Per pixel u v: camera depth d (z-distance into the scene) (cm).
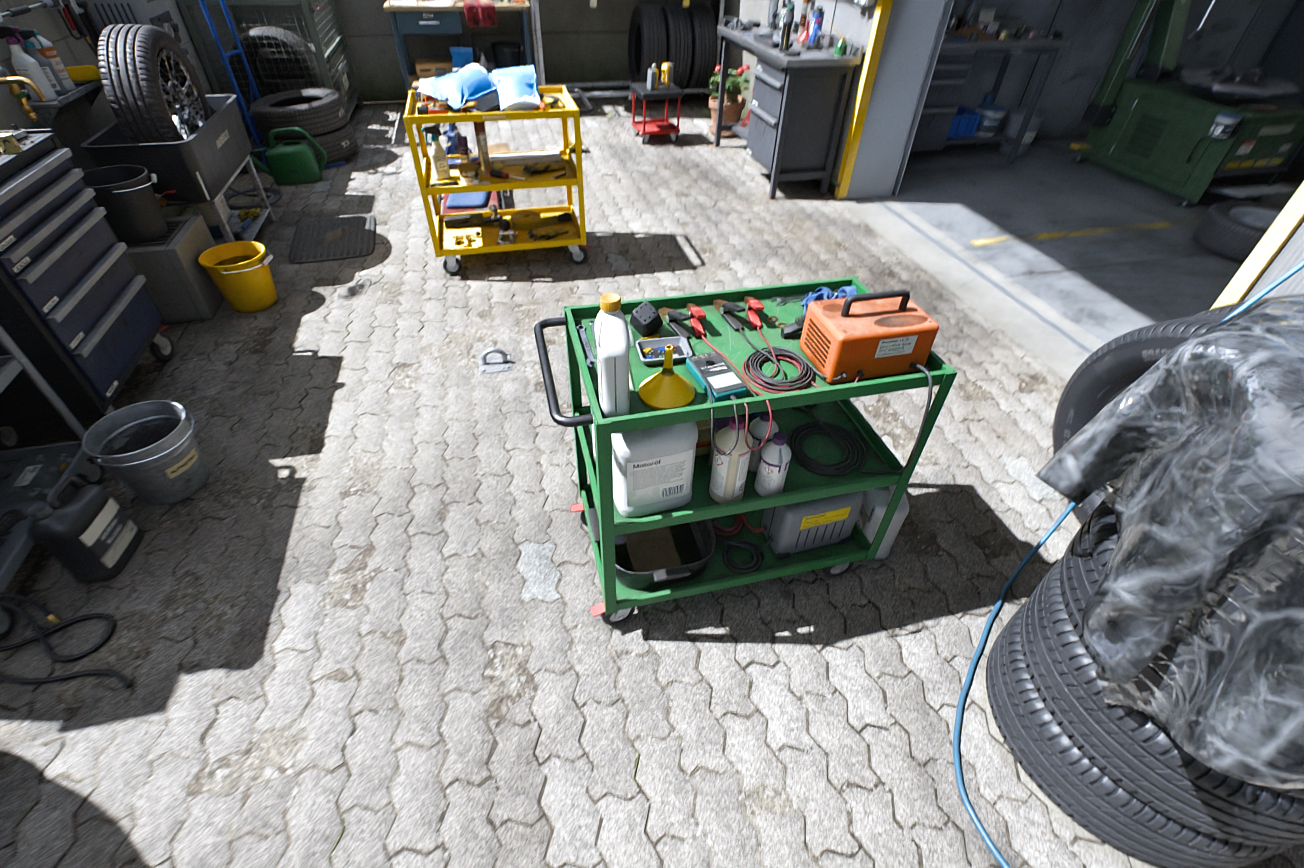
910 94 384.5
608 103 607.5
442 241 328.3
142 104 271.1
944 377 130.6
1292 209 181.1
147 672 158.7
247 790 138.6
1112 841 130.5
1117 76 449.6
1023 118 471.2
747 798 139.5
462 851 130.7
